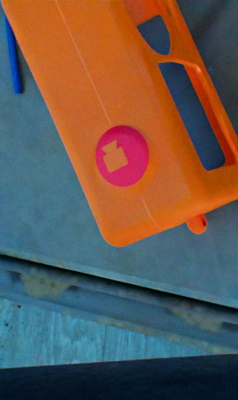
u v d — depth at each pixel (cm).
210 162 24.9
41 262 27.7
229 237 24.9
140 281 26.2
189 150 20.3
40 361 122.8
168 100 20.5
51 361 122.1
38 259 27.7
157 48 25.2
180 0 24.7
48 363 122.3
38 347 122.7
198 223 22.7
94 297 27.0
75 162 21.4
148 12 24.9
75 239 27.0
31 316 122.6
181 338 26.0
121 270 26.5
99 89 20.8
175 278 25.7
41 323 122.1
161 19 25.0
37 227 27.6
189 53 23.5
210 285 25.3
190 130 25.0
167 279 25.8
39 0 21.2
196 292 25.5
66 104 21.3
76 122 21.2
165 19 23.3
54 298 27.6
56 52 21.2
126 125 20.6
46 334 121.9
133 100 20.5
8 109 27.5
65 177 26.9
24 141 27.4
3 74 27.5
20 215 27.8
